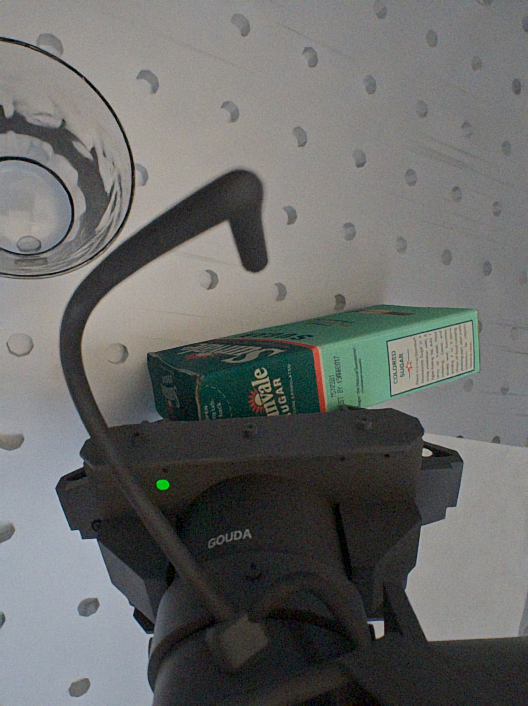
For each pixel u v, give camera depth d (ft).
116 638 0.938
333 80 1.015
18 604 0.846
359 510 0.529
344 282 1.090
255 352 0.729
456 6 1.147
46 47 0.800
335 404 0.748
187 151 0.890
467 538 1.401
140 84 0.875
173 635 0.383
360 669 0.288
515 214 1.332
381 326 0.803
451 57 1.158
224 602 0.352
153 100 0.851
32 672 0.871
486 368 1.352
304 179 1.011
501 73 1.243
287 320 1.033
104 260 0.218
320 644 0.362
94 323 0.850
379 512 0.524
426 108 1.144
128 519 0.541
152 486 0.523
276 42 0.946
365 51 1.044
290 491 0.500
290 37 0.958
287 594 0.348
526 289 1.393
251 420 0.520
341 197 1.059
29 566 0.847
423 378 0.826
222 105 0.933
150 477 0.517
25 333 0.801
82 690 0.930
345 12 1.009
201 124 0.896
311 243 1.038
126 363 0.884
